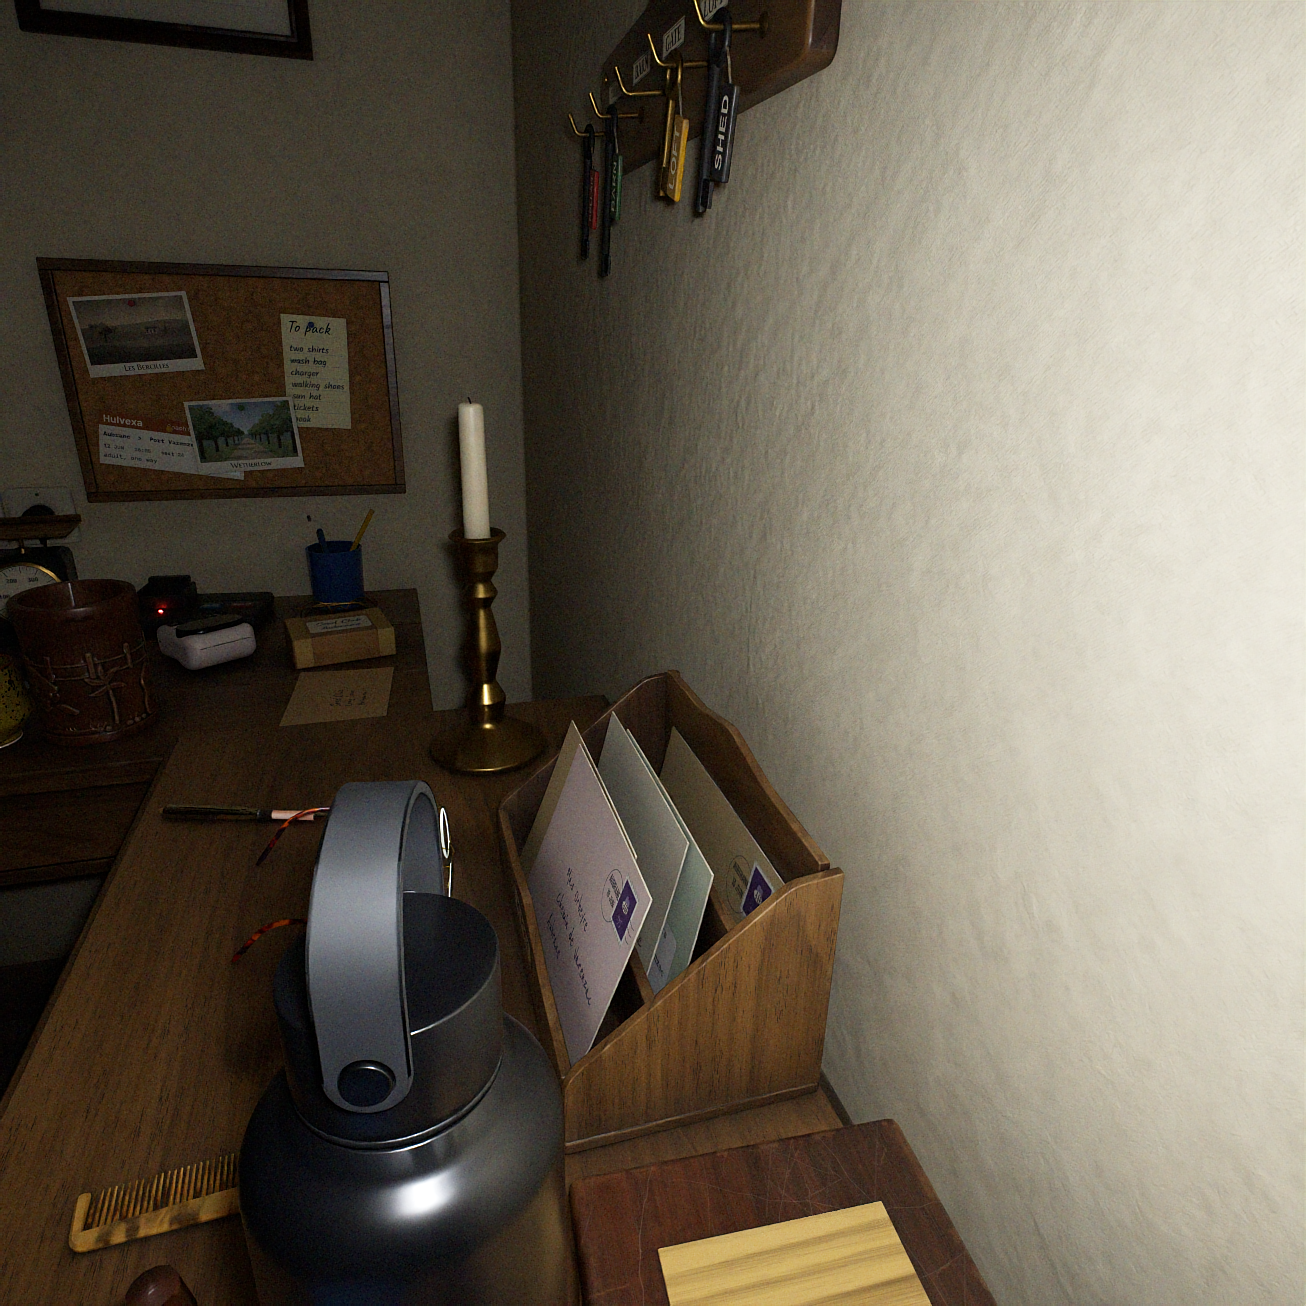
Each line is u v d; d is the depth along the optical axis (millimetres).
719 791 517
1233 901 238
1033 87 284
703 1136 418
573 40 882
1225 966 242
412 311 1322
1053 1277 323
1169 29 235
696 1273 276
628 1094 404
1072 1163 308
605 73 709
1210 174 227
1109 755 276
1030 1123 329
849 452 418
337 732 804
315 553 1297
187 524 1335
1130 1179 282
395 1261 171
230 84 1161
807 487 463
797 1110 433
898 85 355
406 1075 165
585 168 701
